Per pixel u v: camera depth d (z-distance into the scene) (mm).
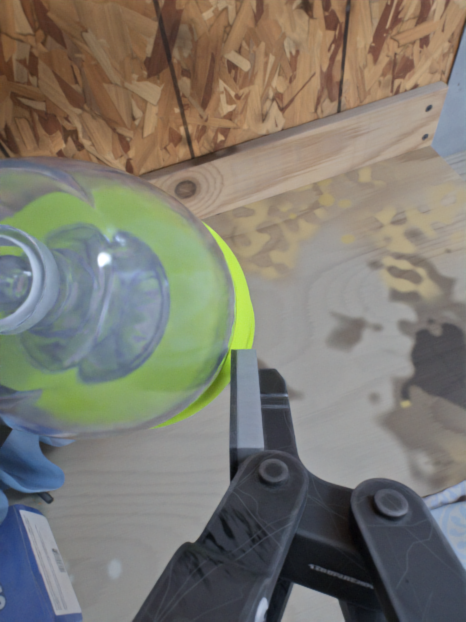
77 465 453
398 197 592
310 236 577
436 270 522
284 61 492
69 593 380
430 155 627
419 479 403
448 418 428
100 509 426
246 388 97
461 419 426
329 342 490
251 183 594
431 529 65
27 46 407
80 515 426
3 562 363
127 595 384
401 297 508
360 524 66
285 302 526
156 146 529
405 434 426
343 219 585
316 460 424
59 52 418
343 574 71
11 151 481
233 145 561
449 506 369
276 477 72
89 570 399
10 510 385
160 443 454
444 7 497
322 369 474
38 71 426
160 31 430
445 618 54
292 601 366
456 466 404
